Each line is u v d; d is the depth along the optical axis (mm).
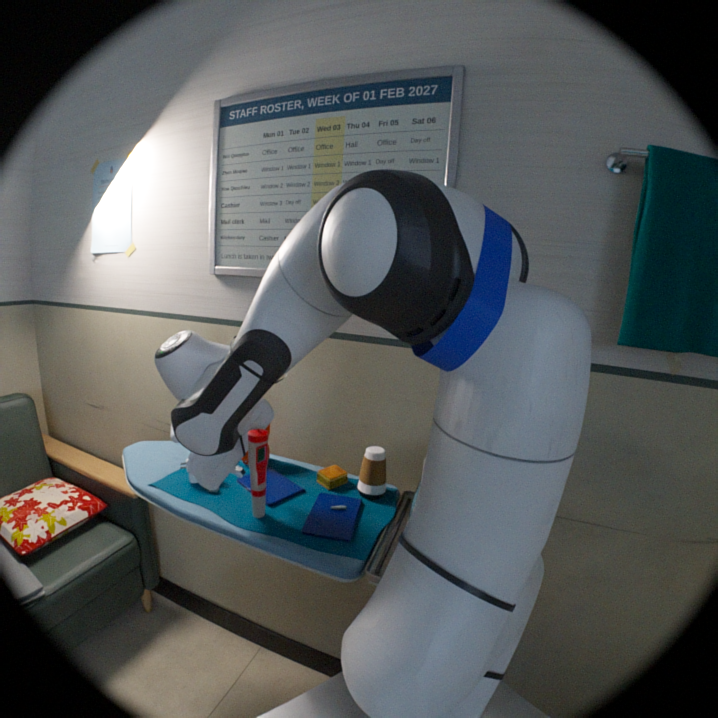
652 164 540
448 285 220
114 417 1269
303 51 790
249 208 905
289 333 389
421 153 740
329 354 913
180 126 947
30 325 1358
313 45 779
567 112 638
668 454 684
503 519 241
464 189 734
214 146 902
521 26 627
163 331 1099
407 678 230
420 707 224
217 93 888
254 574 1160
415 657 236
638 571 741
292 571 1097
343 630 1074
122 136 1029
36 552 968
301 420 979
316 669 1140
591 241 670
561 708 866
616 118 609
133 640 1151
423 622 248
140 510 1174
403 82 722
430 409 847
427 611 251
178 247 1020
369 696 236
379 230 212
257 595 1177
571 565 795
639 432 699
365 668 244
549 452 229
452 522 257
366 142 774
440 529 264
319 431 965
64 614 872
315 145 815
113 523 1220
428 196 213
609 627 784
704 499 667
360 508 767
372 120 761
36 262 1302
